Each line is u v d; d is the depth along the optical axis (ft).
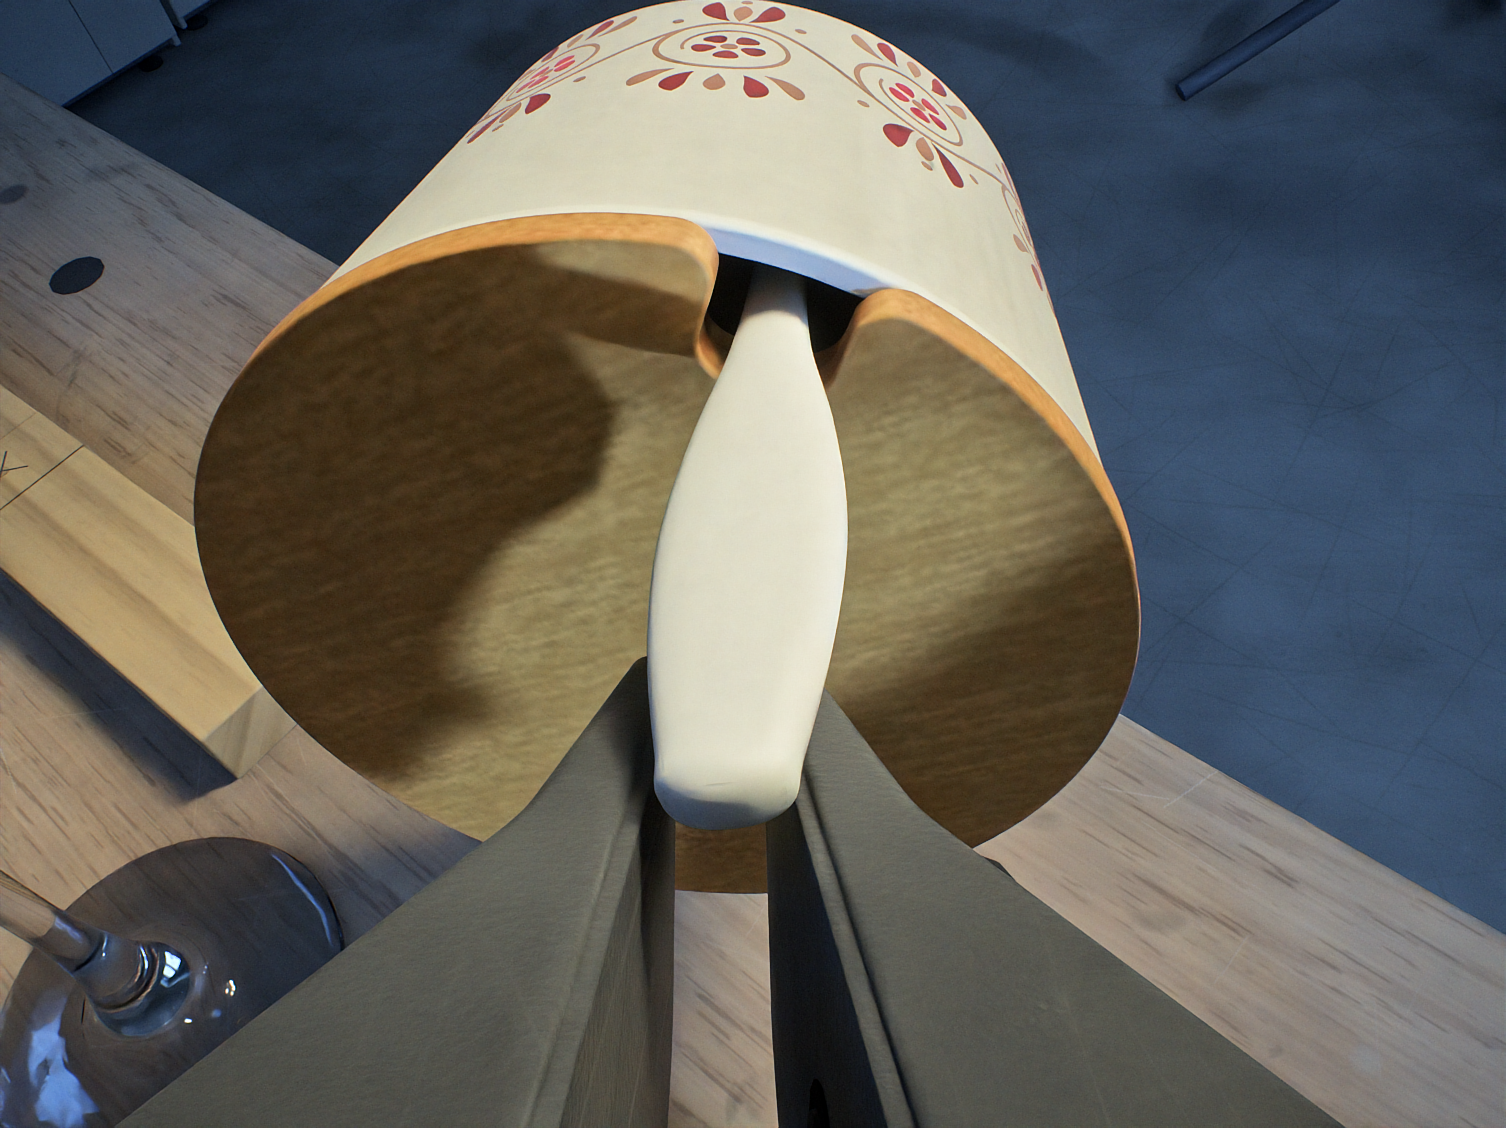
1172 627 4.256
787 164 0.425
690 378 0.399
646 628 0.487
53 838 0.968
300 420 0.432
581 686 0.518
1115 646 0.463
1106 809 0.857
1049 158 5.799
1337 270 5.115
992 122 6.019
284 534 0.474
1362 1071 0.739
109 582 1.032
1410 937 0.779
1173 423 4.774
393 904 0.894
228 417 0.435
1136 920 0.810
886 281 0.385
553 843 0.218
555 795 0.236
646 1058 0.242
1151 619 4.286
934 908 0.196
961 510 0.425
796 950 0.242
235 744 0.953
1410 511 4.387
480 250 0.375
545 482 0.439
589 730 0.268
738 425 0.330
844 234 0.397
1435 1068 0.734
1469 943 0.772
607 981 0.190
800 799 0.238
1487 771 3.804
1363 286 5.042
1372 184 5.381
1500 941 0.771
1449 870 3.648
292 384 0.421
